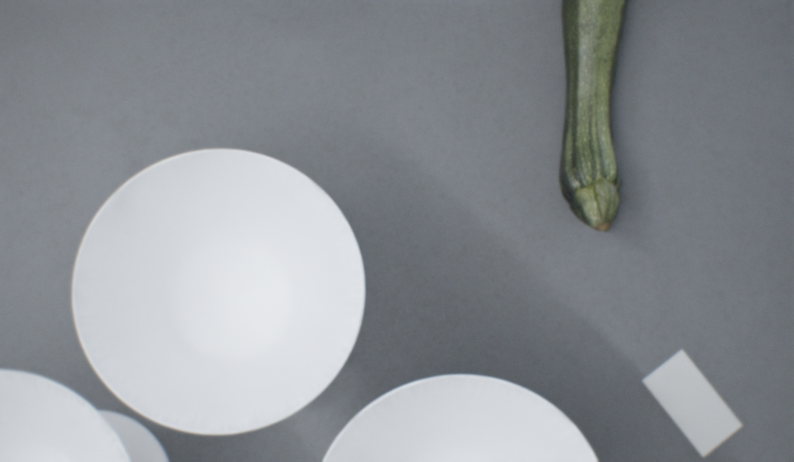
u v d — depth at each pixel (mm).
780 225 627
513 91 635
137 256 476
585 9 609
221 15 639
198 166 465
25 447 484
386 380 611
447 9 642
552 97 635
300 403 447
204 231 491
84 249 454
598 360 615
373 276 619
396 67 636
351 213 624
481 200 626
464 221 624
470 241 623
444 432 476
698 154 632
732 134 634
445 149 630
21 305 613
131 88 632
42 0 638
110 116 629
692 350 617
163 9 639
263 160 461
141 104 631
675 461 608
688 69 639
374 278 619
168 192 470
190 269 498
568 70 617
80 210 621
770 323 619
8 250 618
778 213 628
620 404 612
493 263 621
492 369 613
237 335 499
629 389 613
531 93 635
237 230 493
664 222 626
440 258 621
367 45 638
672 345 617
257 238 495
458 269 621
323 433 607
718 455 609
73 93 631
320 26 639
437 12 641
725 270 623
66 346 611
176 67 634
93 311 457
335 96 633
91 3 639
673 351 616
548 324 617
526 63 638
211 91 632
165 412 449
